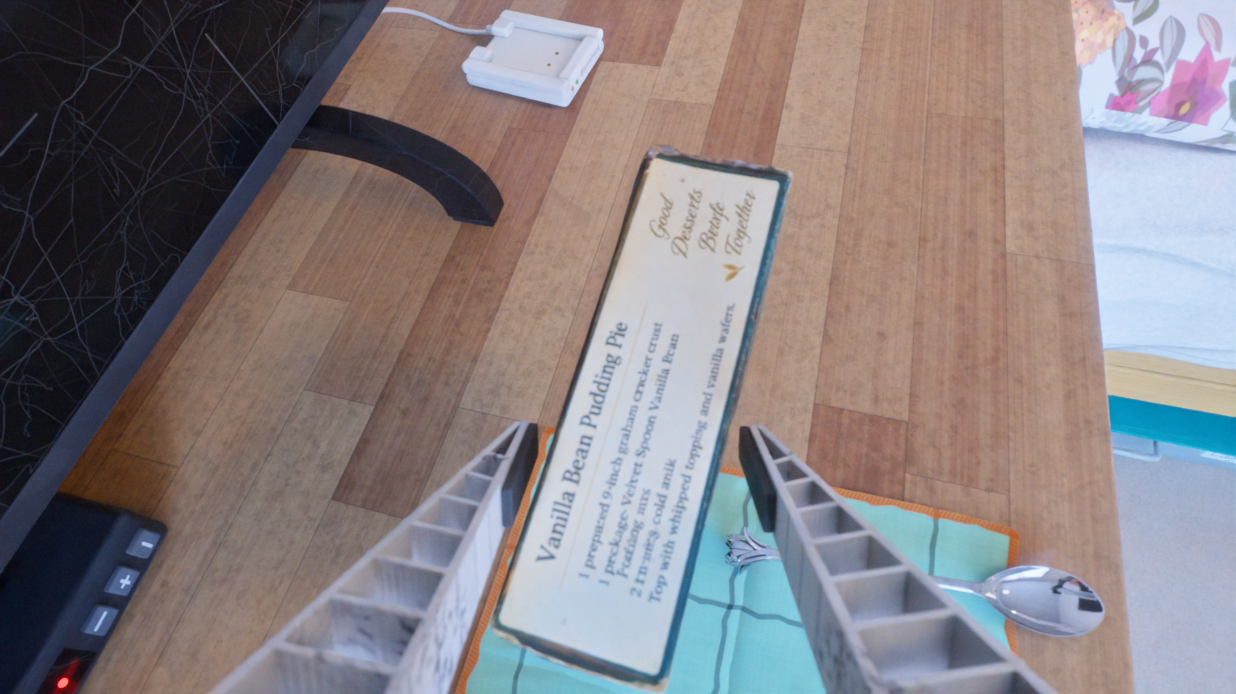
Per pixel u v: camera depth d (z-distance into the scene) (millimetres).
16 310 232
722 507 295
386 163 363
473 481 122
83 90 240
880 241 358
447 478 315
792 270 354
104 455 340
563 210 391
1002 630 260
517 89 435
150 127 268
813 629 92
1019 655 256
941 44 430
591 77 448
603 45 453
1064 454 292
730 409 131
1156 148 723
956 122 395
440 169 356
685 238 146
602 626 118
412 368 347
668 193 151
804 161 392
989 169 375
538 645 118
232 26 296
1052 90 401
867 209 370
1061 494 284
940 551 277
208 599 297
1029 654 256
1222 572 1136
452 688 270
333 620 86
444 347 352
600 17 480
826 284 348
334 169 428
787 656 263
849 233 363
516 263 375
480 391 337
